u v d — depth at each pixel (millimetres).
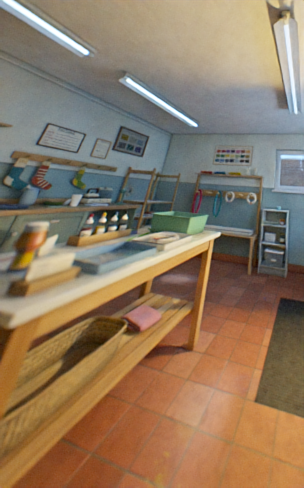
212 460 804
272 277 2643
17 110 1992
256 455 828
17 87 1992
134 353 998
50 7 1372
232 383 1134
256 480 756
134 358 969
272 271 2740
